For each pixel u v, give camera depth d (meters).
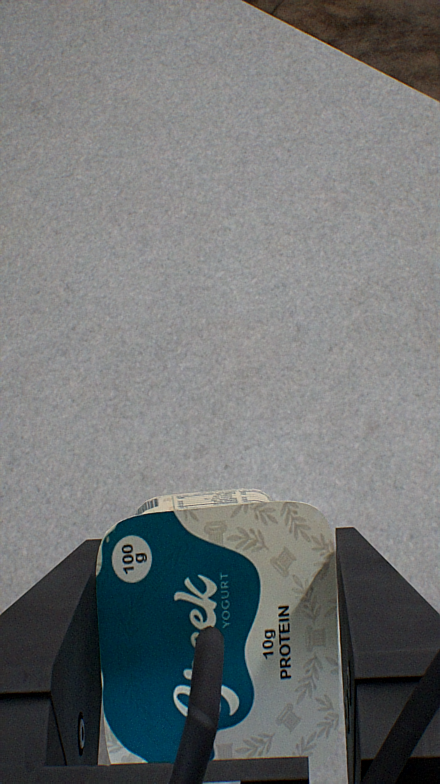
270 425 0.534
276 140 0.600
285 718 0.370
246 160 0.597
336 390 0.538
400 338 0.546
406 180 0.582
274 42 0.627
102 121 0.617
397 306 0.553
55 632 0.310
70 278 0.578
